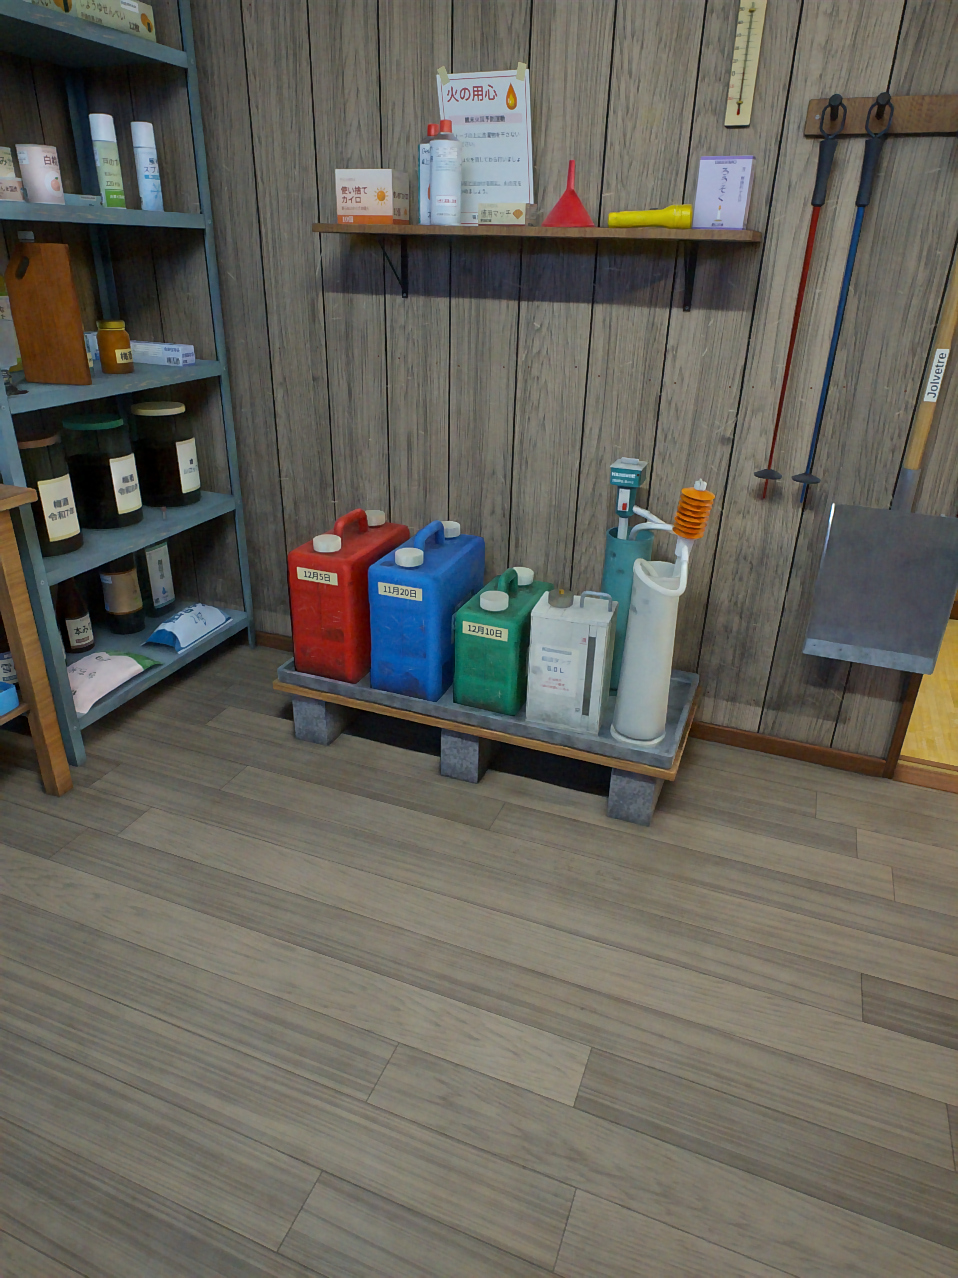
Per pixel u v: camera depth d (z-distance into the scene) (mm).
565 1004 1499
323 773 2137
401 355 2214
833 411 1883
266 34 2011
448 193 1845
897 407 1832
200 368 2298
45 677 1910
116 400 2594
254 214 2208
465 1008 1486
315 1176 1212
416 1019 1463
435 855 1859
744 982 1554
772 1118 1310
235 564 2718
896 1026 1472
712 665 2240
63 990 1502
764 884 1797
